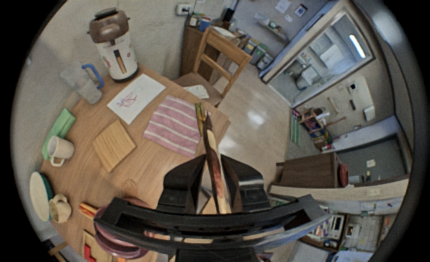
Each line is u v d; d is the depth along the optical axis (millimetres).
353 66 766
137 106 350
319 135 2012
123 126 306
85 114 241
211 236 53
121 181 253
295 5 826
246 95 1678
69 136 184
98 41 133
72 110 207
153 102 383
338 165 680
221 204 117
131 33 300
